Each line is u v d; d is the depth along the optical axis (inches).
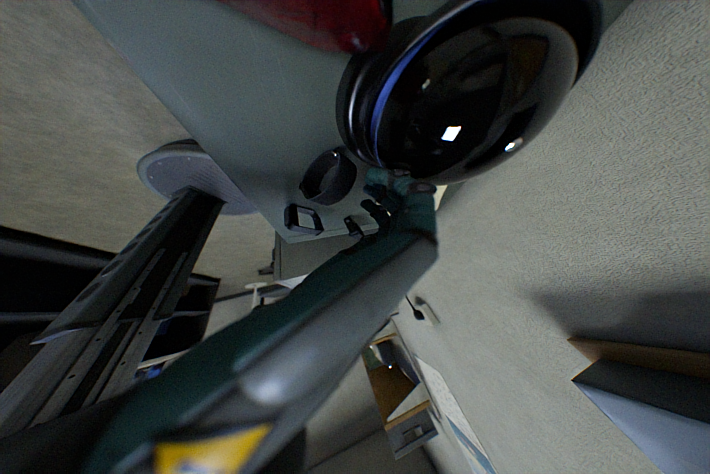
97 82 17.44
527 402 11.69
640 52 4.76
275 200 7.53
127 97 18.96
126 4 2.64
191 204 22.57
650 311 5.86
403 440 28.78
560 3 2.14
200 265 58.88
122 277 13.15
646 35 4.62
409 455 51.47
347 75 3.91
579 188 6.57
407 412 29.39
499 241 10.21
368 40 2.67
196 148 20.87
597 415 8.16
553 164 7.06
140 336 12.08
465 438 22.39
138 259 14.60
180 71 3.41
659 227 5.25
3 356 30.13
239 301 101.39
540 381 10.36
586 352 7.44
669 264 5.28
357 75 3.65
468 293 14.01
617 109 5.34
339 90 4.32
